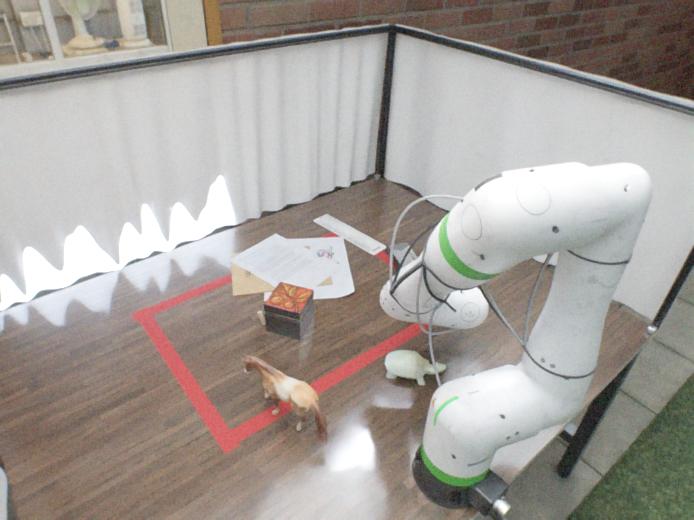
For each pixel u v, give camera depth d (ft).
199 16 4.639
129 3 10.297
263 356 4.042
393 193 6.425
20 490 3.036
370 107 6.136
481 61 5.050
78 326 4.236
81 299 4.522
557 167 2.182
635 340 4.346
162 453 3.293
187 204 5.130
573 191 2.081
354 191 6.430
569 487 5.747
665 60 11.949
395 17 6.102
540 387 2.856
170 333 4.214
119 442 3.346
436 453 2.901
